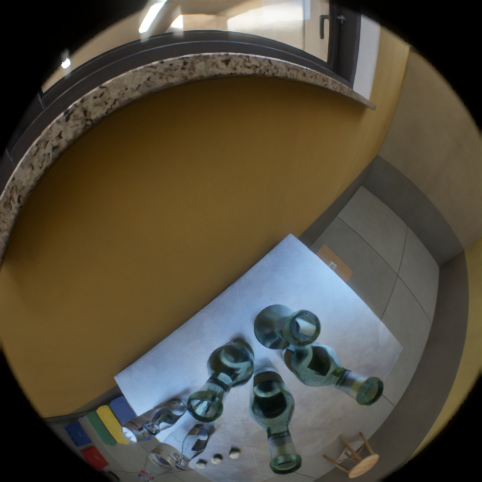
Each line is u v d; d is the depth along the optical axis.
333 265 1.266
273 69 0.060
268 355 0.308
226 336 0.335
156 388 0.255
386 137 1.030
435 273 1.060
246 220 0.276
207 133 0.112
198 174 0.142
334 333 0.317
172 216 0.155
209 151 0.129
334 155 0.347
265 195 0.261
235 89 0.087
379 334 0.290
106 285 0.132
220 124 0.112
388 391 0.583
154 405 0.225
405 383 0.544
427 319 0.817
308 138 0.215
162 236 0.163
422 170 0.831
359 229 1.474
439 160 0.493
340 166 0.457
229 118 0.112
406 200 1.313
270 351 0.313
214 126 0.110
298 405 0.233
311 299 0.367
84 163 0.052
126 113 0.051
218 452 0.153
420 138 0.583
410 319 0.898
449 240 0.784
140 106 0.055
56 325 0.072
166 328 0.348
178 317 0.356
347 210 1.615
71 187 0.052
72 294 0.091
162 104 0.065
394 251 1.306
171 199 0.140
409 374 0.582
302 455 0.128
